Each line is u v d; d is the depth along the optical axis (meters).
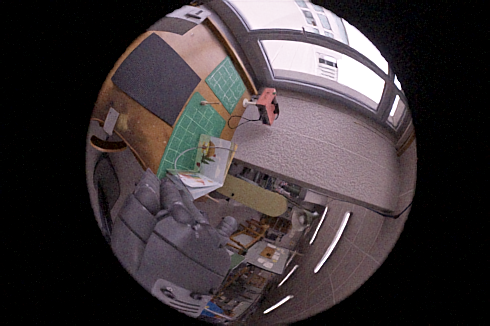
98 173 0.332
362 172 0.642
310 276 1.649
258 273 5.815
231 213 3.573
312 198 4.421
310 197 4.456
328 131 0.862
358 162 0.670
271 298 2.454
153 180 0.051
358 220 1.265
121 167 0.835
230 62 0.611
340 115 0.854
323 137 0.865
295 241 6.076
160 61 0.274
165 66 0.312
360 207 1.393
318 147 0.794
